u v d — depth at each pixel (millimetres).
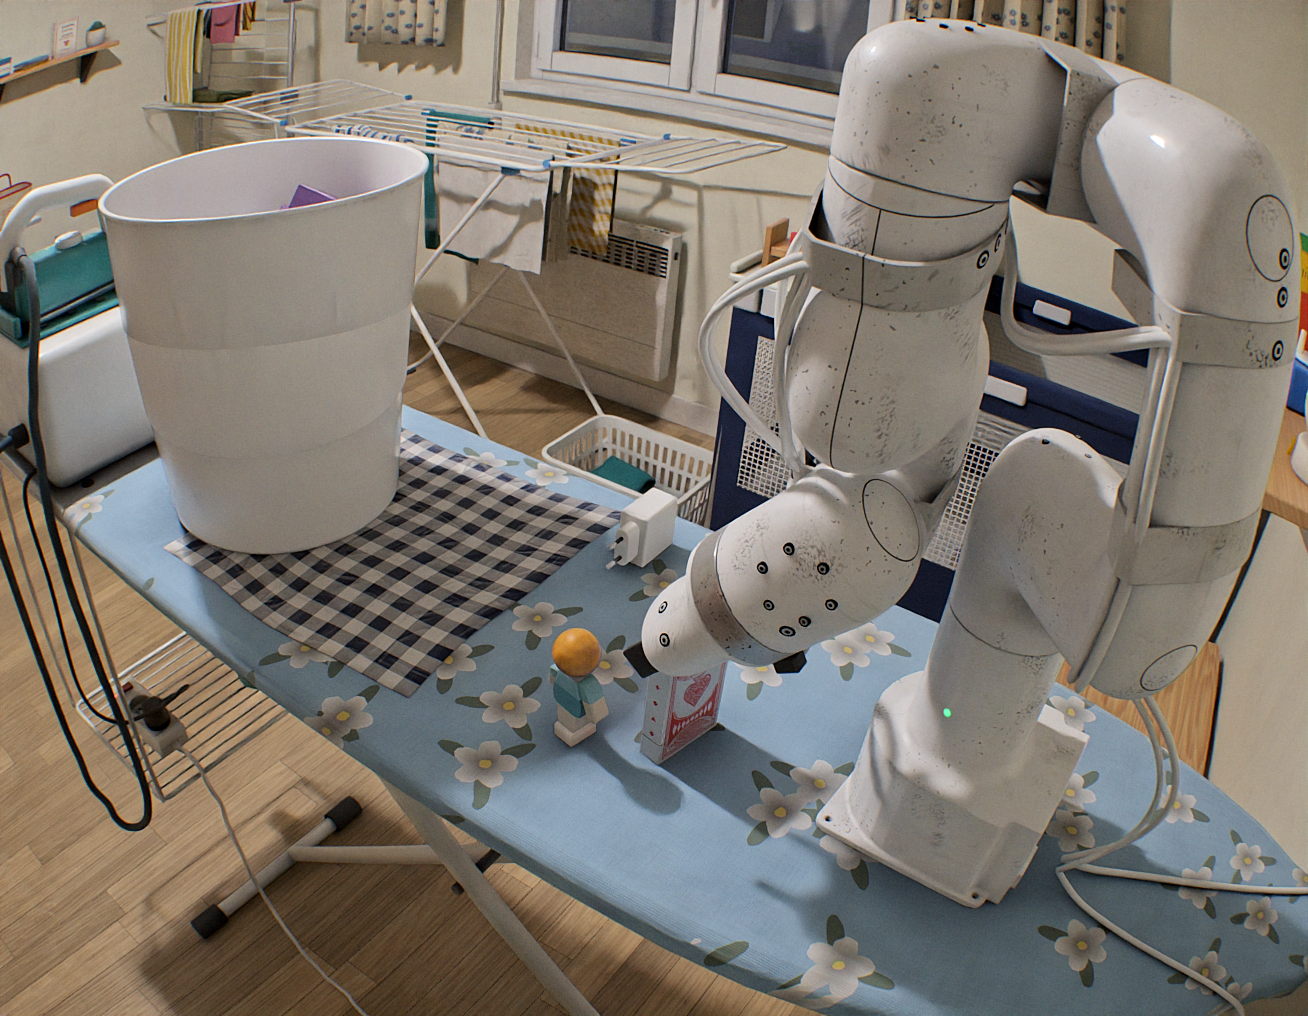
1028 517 438
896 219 349
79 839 1436
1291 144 1610
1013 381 1693
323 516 786
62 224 2841
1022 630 477
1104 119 310
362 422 765
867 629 773
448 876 1537
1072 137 324
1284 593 1189
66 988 1122
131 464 947
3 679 1740
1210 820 583
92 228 2977
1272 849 542
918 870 554
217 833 1535
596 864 557
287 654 690
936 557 2125
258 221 608
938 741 536
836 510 432
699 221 2668
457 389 2498
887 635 767
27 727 1641
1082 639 384
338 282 673
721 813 600
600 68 2671
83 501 831
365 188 844
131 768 1150
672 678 592
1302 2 1403
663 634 513
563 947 1436
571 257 2852
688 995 1370
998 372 1704
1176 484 315
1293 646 1026
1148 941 492
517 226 2262
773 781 626
